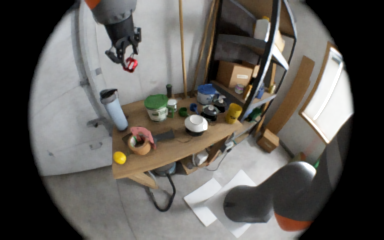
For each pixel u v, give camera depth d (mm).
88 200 414
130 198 696
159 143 434
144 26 372
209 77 829
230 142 710
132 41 188
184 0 321
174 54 609
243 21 525
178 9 367
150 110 466
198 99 700
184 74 678
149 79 646
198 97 690
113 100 332
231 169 1126
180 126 532
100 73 405
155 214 623
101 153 727
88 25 150
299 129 1022
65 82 220
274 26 205
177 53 614
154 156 380
